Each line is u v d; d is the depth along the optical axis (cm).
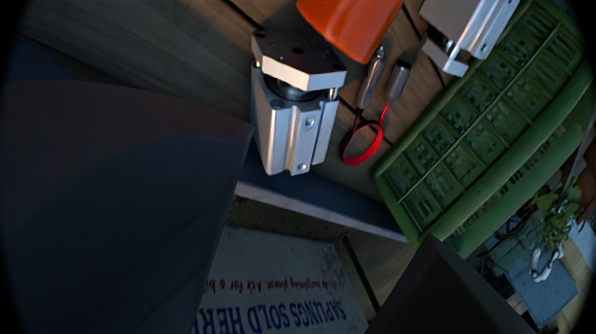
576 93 31.8
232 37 27.3
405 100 44.8
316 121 27.1
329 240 256.0
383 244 328.5
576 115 49.2
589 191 120.3
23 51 17.8
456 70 32.3
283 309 167.7
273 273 180.7
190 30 25.2
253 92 30.3
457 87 44.4
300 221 213.5
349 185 54.5
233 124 6.0
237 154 5.1
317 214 40.6
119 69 24.5
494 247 394.4
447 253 5.9
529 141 35.6
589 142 87.0
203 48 26.7
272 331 151.6
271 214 191.7
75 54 21.9
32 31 18.9
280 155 29.1
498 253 376.7
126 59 24.2
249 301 153.0
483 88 51.2
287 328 160.7
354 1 21.2
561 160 52.3
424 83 44.0
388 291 511.8
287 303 173.2
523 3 38.7
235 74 29.9
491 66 46.7
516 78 38.4
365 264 347.6
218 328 129.6
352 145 46.6
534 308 516.2
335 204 44.7
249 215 181.6
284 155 29.4
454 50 30.6
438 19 31.7
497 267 373.8
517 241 362.3
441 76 45.0
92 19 20.9
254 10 26.4
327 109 27.7
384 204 66.8
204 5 24.3
